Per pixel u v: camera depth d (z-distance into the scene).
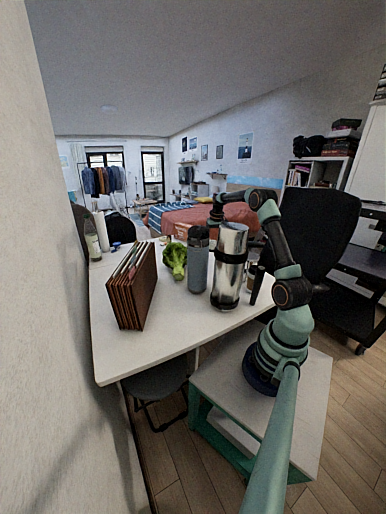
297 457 0.303
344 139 1.490
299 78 1.907
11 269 0.220
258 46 1.440
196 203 3.232
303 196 0.927
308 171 1.933
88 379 0.422
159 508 0.530
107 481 0.288
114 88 2.252
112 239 1.310
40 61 1.509
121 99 2.637
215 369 0.509
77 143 4.495
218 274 0.533
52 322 0.318
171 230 2.300
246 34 1.305
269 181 2.830
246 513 0.079
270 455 0.114
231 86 2.264
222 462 0.659
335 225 0.733
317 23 1.124
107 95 2.448
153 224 2.951
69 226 0.730
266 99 2.409
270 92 2.315
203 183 4.471
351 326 1.115
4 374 0.153
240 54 1.574
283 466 0.107
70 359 0.350
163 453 0.692
